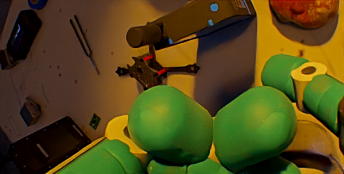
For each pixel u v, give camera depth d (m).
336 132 0.078
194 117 0.074
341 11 0.301
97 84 0.508
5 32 0.612
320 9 0.269
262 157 0.070
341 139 0.075
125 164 0.070
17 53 0.548
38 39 0.555
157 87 0.077
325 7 0.266
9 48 0.558
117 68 0.478
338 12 0.303
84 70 0.514
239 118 0.070
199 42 0.402
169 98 0.072
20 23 0.519
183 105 0.073
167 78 0.440
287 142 0.067
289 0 0.283
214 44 0.393
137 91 0.472
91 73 0.508
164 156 0.075
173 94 0.074
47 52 0.551
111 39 0.469
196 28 0.223
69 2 0.491
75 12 0.490
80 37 0.499
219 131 0.077
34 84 0.599
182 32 0.229
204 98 0.421
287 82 0.107
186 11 0.223
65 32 0.513
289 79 0.106
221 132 0.076
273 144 0.065
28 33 0.525
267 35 0.356
